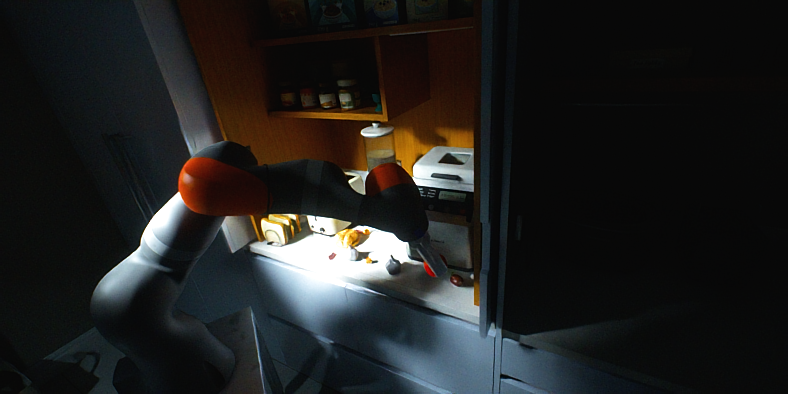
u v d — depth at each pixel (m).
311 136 1.556
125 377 0.867
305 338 1.496
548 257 1.130
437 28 0.883
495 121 0.640
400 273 1.123
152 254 0.736
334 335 1.360
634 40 0.983
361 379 1.414
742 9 0.857
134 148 1.482
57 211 1.858
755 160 0.972
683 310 0.885
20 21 1.472
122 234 2.131
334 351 1.420
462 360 1.047
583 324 0.873
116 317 0.750
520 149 0.787
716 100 0.955
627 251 0.969
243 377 0.997
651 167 1.102
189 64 1.086
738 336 0.803
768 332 0.805
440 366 1.114
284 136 1.414
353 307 1.207
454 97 1.305
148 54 1.131
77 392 1.824
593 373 0.830
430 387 1.203
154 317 0.799
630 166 1.130
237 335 1.145
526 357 0.913
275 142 1.376
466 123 1.327
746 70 0.805
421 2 0.973
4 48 1.617
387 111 1.068
